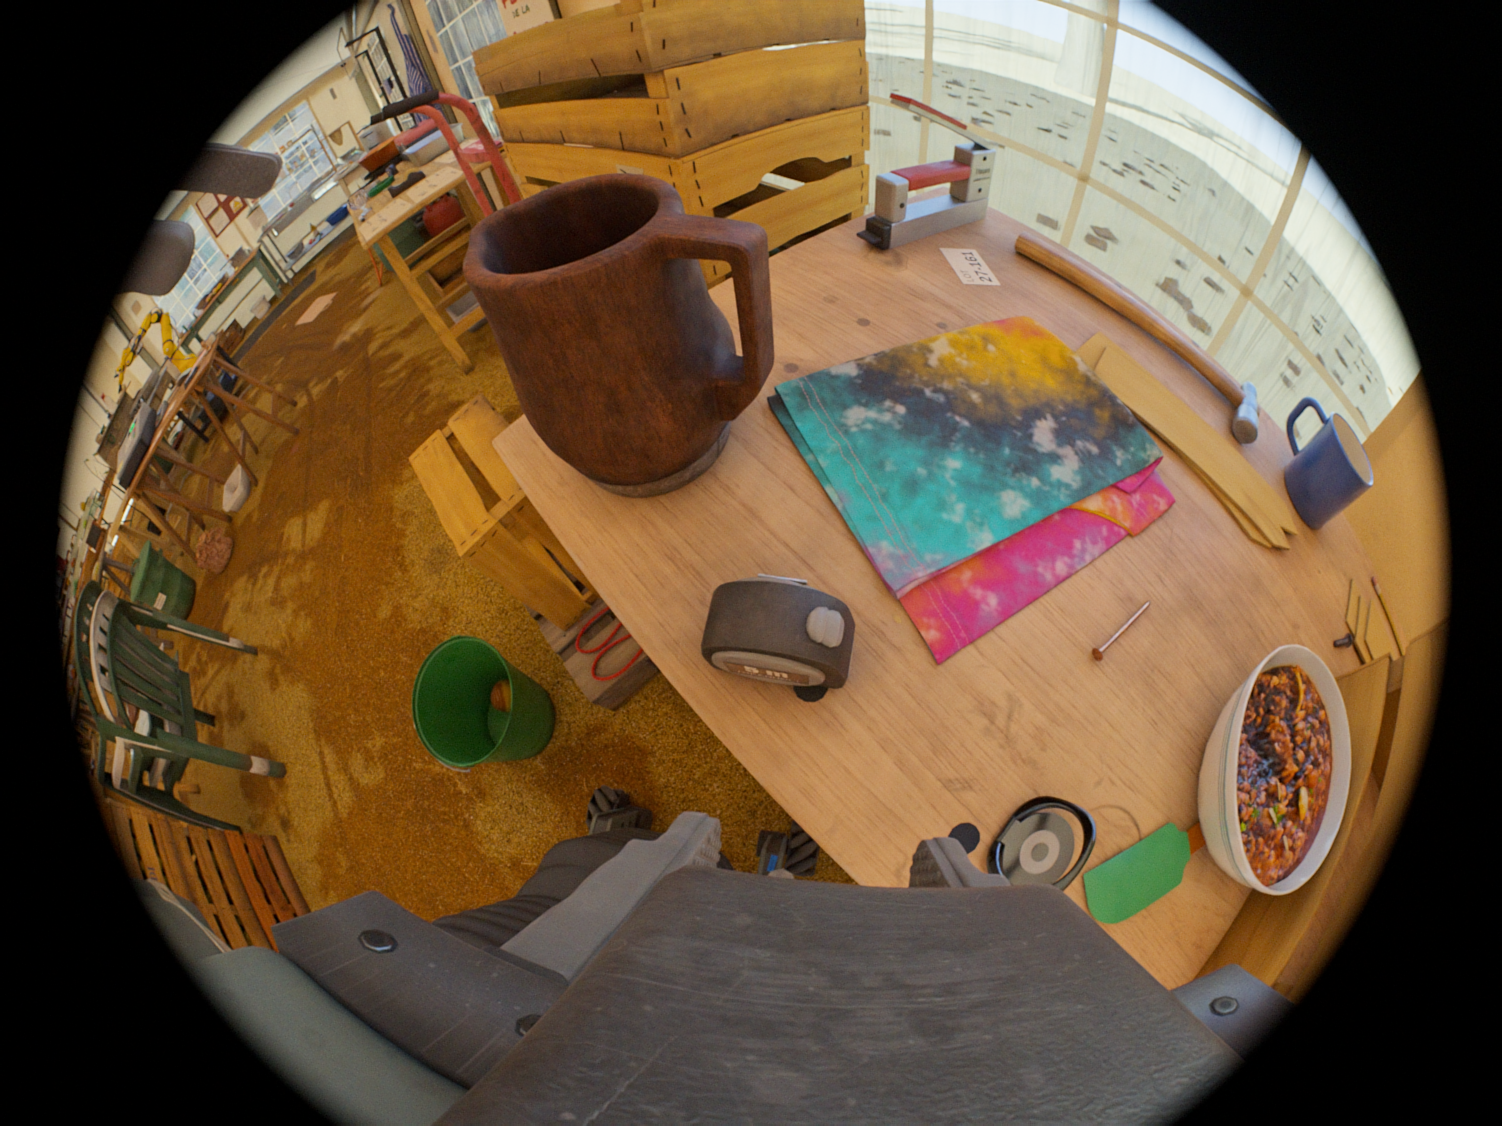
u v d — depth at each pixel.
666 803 1.043
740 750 0.260
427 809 1.062
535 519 0.779
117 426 1.189
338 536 1.454
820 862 0.963
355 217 1.178
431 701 0.964
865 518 0.298
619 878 0.084
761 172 0.434
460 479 0.759
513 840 1.025
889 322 0.369
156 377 1.550
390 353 1.864
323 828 1.037
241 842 0.818
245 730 1.185
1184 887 0.185
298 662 1.272
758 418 0.341
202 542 1.347
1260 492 0.270
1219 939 0.157
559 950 0.055
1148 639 0.253
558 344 0.198
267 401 2.044
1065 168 0.399
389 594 1.326
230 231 2.070
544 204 0.203
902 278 0.393
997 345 0.338
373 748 1.137
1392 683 0.116
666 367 0.232
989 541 0.279
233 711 1.222
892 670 0.268
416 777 1.098
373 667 1.236
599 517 0.323
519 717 0.929
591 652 1.038
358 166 1.956
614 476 0.285
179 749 0.661
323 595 1.363
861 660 0.272
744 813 1.021
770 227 0.510
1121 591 0.268
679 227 0.173
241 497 1.640
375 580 1.354
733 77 0.314
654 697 1.140
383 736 1.149
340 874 0.977
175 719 0.725
